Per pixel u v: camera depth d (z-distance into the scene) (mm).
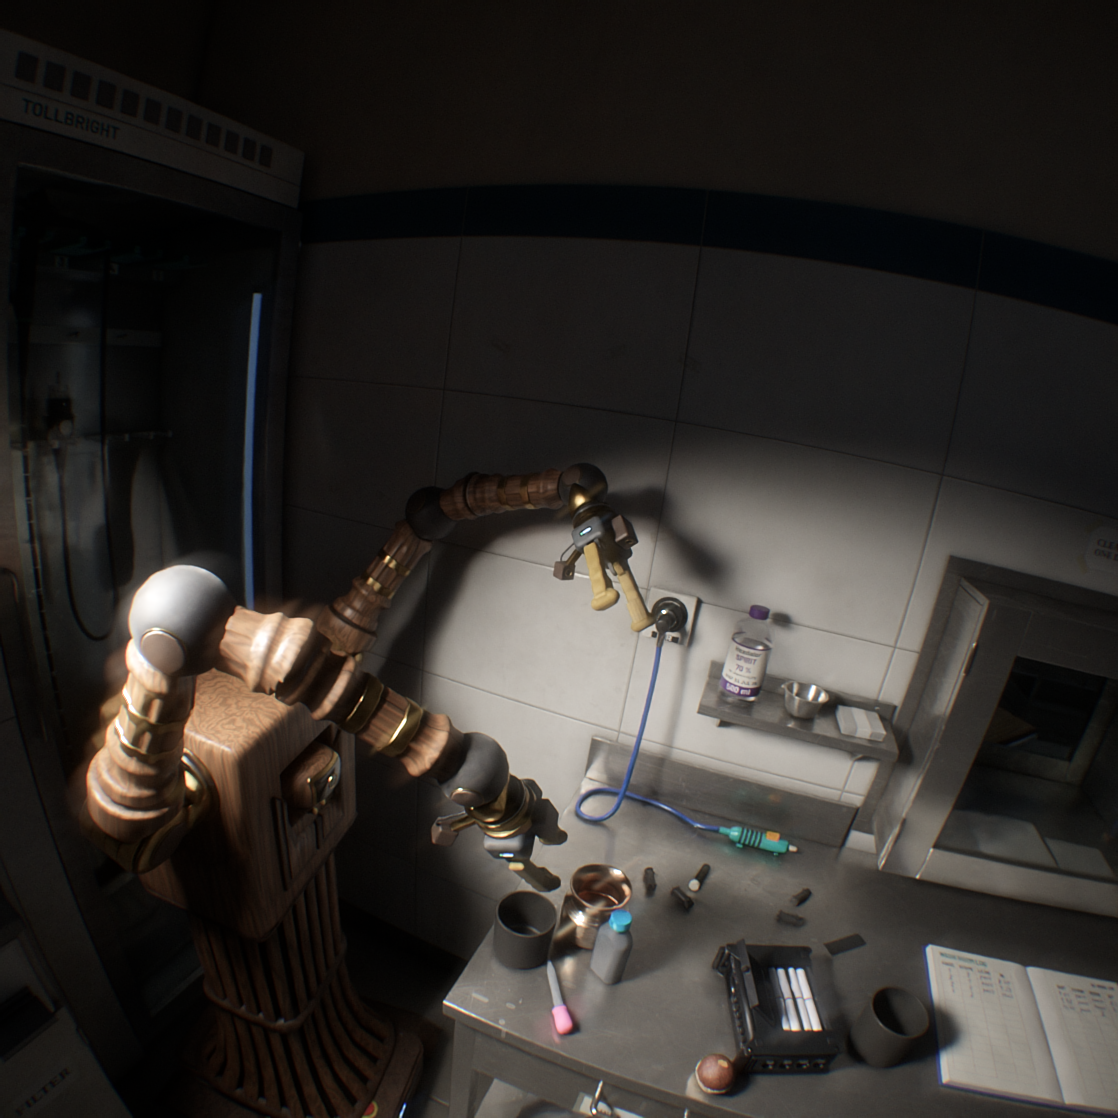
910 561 885
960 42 653
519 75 925
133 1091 984
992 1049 572
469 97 968
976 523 831
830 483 908
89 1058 687
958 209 733
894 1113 515
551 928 717
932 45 672
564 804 1240
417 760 516
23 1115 560
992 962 718
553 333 1020
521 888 876
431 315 1096
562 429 1056
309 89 1081
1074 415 732
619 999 691
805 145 795
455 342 1091
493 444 1111
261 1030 860
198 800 622
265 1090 908
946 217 744
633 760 1046
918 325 799
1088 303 684
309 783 757
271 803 707
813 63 750
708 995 702
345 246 1130
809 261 838
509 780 598
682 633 1041
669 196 890
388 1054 1087
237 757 630
